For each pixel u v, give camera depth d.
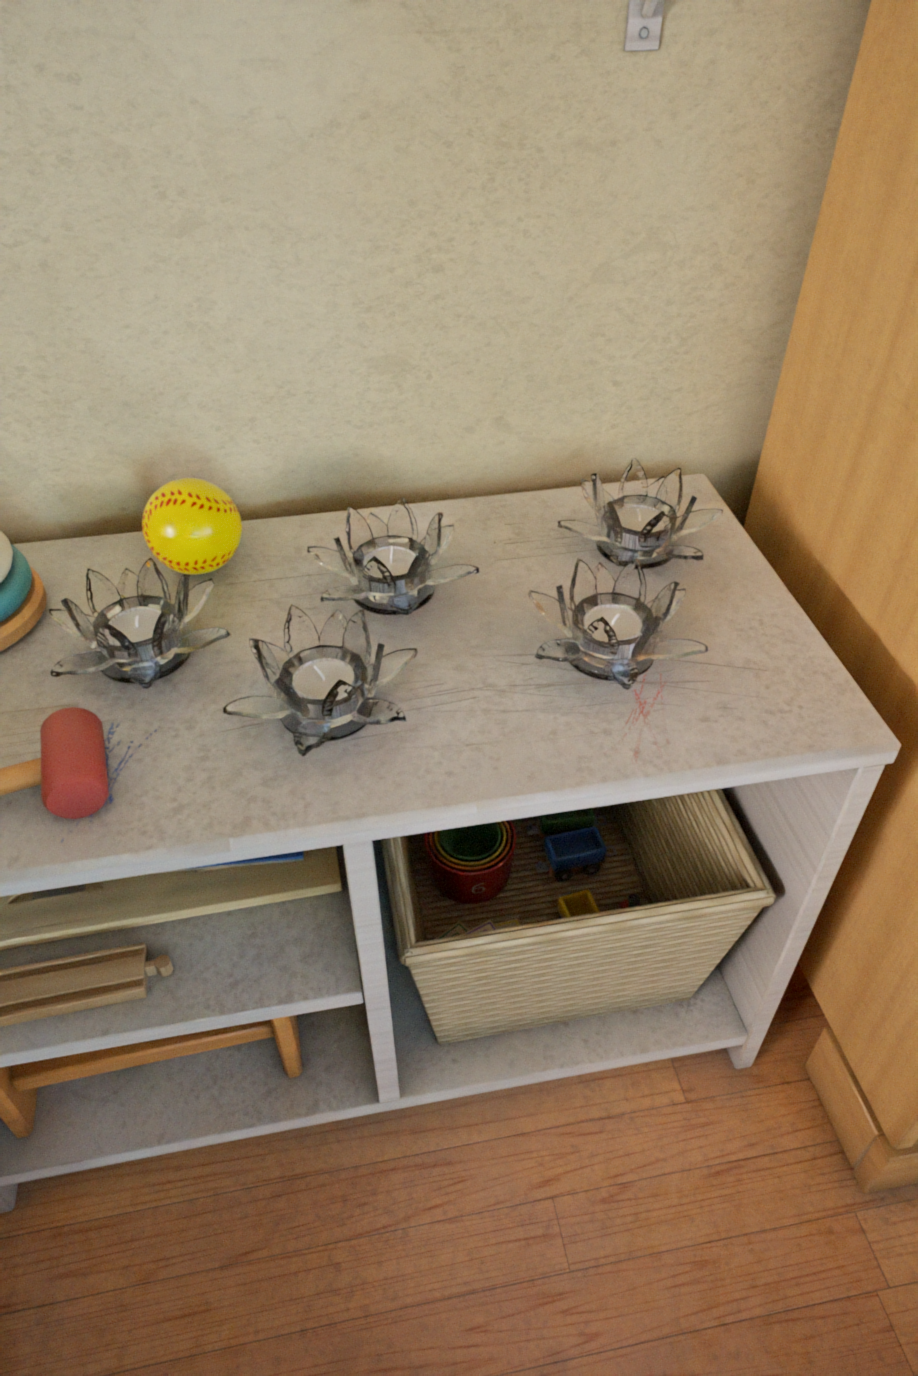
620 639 0.635
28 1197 0.830
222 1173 0.843
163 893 0.748
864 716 0.620
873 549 0.697
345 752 0.598
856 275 0.676
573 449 0.853
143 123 0.628
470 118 0.661
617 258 0.745
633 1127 0.870
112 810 0.565
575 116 0.672
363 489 0.841
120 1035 0.675
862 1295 0.774
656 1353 0.746
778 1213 0.818
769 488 0.841
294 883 0.755
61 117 0.618
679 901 0.733
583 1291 0.776
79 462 0.776
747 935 0.836
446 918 0.942
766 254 0.765
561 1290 0.776
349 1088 0.828
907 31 0.595
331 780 0.581
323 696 0.599
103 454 0.775
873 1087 0.799
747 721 0.617
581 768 0.588
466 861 0.925
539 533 0.777
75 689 0.642
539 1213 0.818
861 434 0.694
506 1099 0.889
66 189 0.645
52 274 0.679
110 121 0.624
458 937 0.710
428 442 0.821
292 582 0.729
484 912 0.947
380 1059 0.766
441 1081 0.832
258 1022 0.799
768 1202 0.824
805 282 0.742
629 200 0.717
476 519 0.793
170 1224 0.813
